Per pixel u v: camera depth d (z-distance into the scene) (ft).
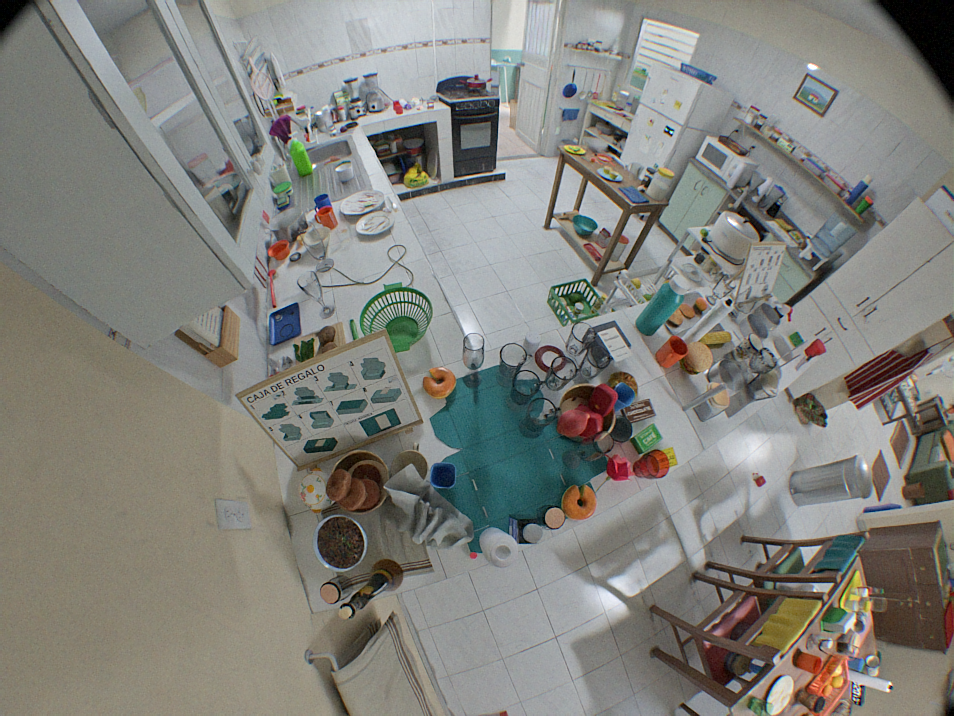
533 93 8.372
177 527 1.254
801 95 2.255
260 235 3.762
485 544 1.757
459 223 8.293
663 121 5.226
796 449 5.118
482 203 8.702
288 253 3.890
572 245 7.790
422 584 2.279
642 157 6.652
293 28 3.690
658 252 7.729
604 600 4.495
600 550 4.864
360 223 3.948
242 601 1.495
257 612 1.573
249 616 1.481
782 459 5.080
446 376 2.855
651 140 5.981
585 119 8.344
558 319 6.735
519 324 6.755
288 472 2.685
